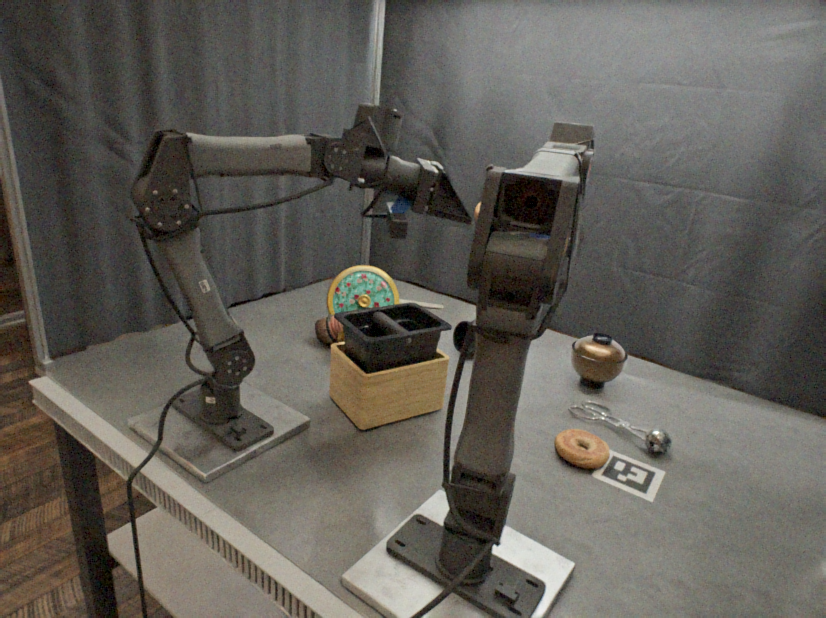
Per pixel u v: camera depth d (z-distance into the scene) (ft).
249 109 4.276
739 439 3.425
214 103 4.030
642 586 2.310
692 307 4.091
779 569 2.462
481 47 4.589
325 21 4.632
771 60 3.463
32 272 3.304
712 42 3.641
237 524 2.450
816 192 3.503
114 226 3.748
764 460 3.237
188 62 3.806
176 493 2.595
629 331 4.449
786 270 3.704
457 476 2.064
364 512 2.570
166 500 2.632
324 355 3.993
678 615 2.192
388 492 2.710
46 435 6.577
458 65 4.727
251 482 2.693
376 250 5.811
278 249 4.926
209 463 2.714
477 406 1.967
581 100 4.224
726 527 2.684
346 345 3.275
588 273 4.502
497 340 1.834
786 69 3.422
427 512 2.529
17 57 3.060
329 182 2.775
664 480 2.983
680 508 2.784
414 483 2.788
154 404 3.238
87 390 3.315
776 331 3.812
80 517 3.882
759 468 3.159
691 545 2.552
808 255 3.596
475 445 2.009
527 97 4.445
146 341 3.960
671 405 3.747
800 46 3.358
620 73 3.993
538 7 4.222
